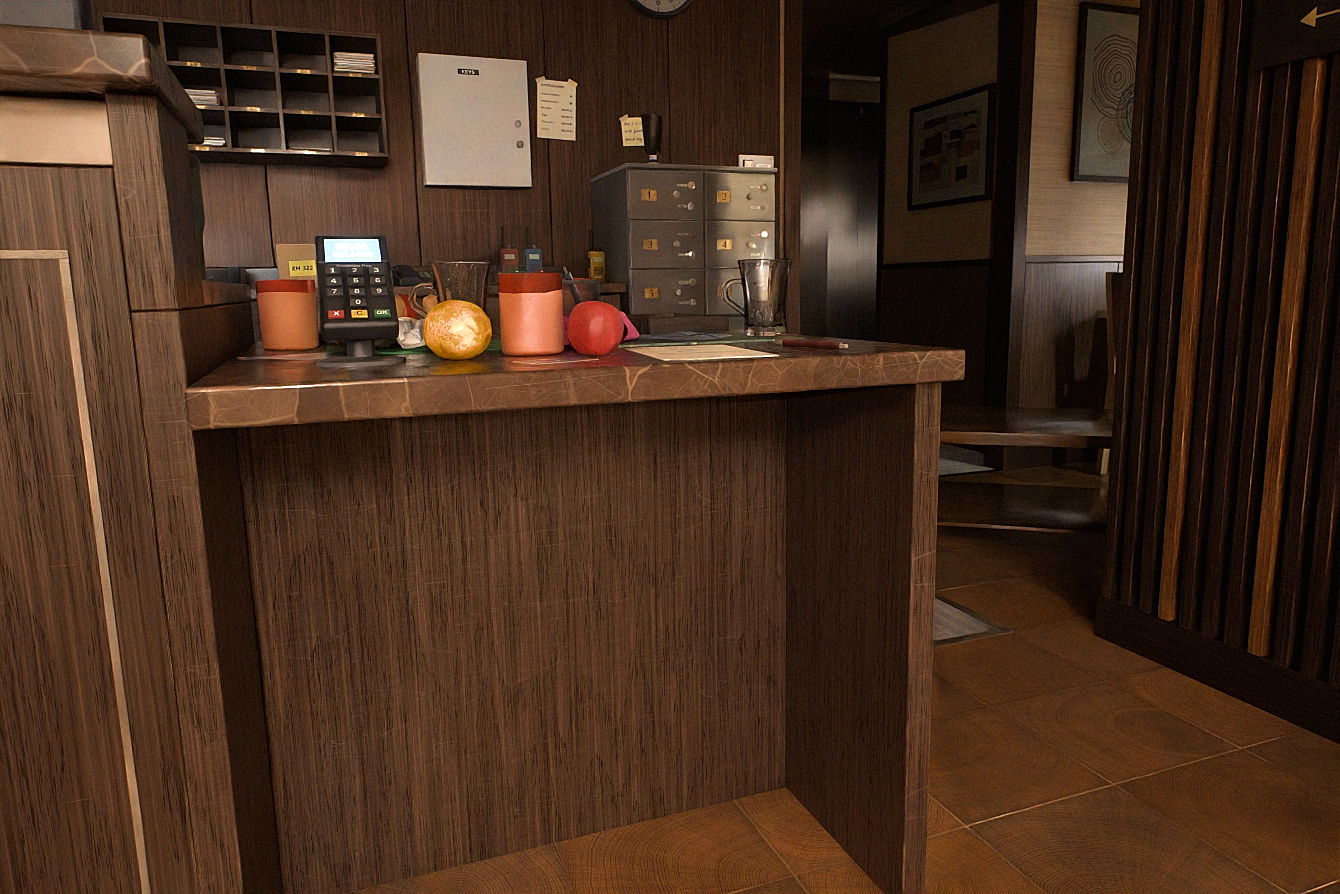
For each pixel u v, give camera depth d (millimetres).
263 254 2922
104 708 882
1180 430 1960
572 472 1349
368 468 1240
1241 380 1840
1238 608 1864
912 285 5098
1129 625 2130
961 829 1450
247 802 1004
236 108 2601
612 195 3047
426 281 2891
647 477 1395
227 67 2578
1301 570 1748
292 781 1267
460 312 1026
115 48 738
